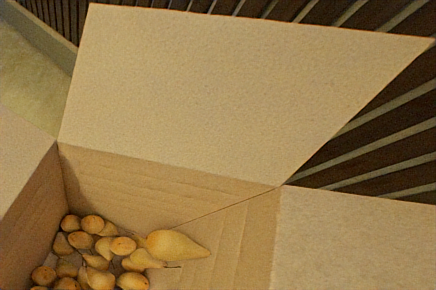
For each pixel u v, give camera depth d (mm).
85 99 177
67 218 399
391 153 239
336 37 124
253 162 171
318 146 154
